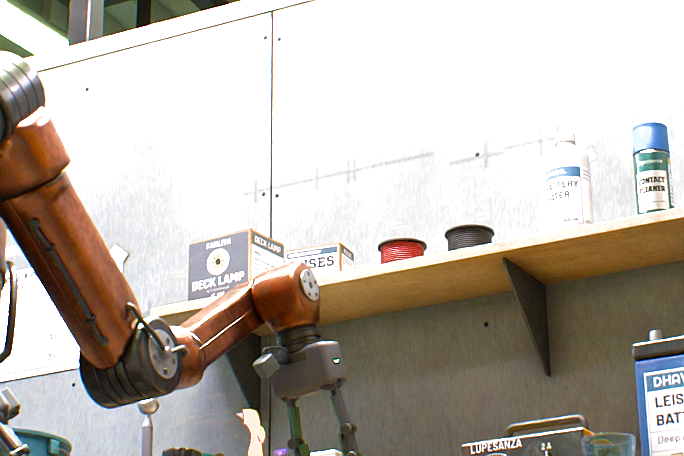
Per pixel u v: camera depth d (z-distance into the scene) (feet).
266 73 10.694
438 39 10.235
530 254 8.942
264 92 10.652
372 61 10.385
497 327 9.453
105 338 7.141
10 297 7.323
